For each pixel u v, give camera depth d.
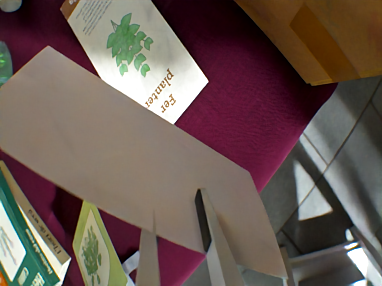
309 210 0.939
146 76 0.282
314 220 0.935
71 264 0.328
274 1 0.165
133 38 0.282
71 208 0.321
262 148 0.259
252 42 0.256
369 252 0.690
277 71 0.252
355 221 0.891
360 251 0.756
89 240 0.284
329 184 0.916
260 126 0.259
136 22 0.280
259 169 0.261
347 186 0.897
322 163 0.920
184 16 0.271
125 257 0.304
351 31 0.102
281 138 0.254
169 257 0.290
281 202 0.965
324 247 0.928
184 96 0.274
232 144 0.266
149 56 0.280
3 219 0.313
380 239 0.862
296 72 0.247
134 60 0.284
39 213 0.338
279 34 0.210
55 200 0.327
